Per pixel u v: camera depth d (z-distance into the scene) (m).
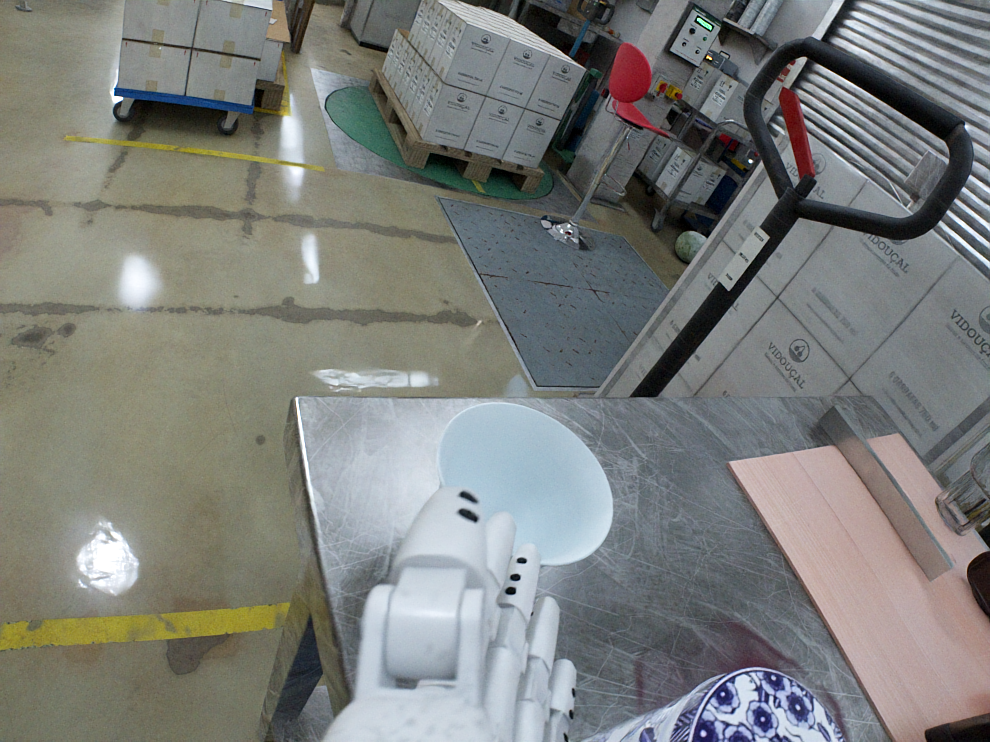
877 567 0.383
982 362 0.707
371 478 0.268
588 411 0.379
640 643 0.258
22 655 0.695
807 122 3.357
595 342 2.146
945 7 2.464
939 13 2.499
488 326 1.926
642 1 4.697
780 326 1.061
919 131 2.667
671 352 0.846
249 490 1.120
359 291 1.773
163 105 2.188
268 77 2.444
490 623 0.141
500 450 0.264
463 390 1.634
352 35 4.414
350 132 2.711
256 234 1.769
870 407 0.635
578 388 1.879
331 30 4.305
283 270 1.692
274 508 1.117
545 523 0.259
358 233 2.025
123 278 1.378
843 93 3.096
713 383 1.210
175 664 0.809
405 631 0.060
